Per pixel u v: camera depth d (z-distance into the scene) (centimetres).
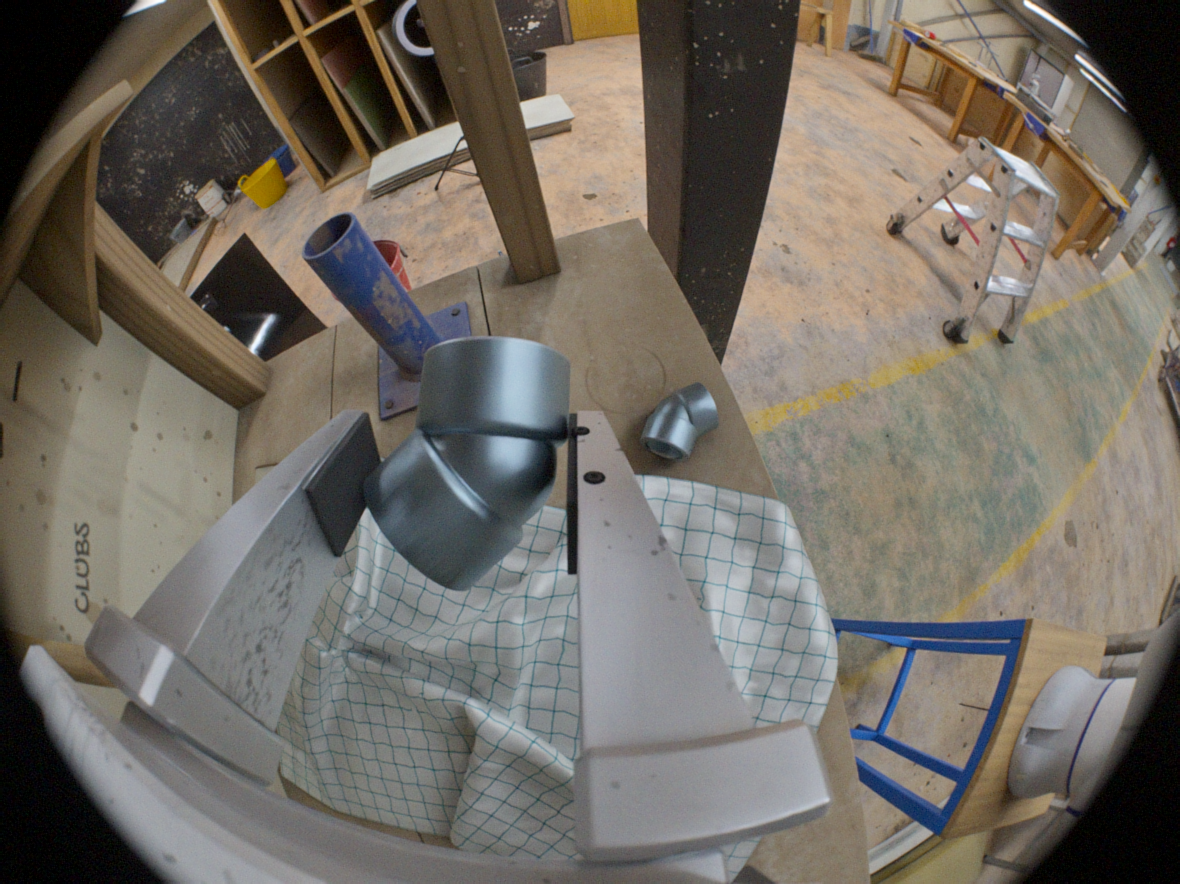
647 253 39.5
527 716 24.8
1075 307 122.1
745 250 54.5
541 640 26.4
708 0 20.5
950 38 214.0
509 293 39.3
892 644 87.6
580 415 9.6
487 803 21.1
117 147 119.0
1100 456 89.5
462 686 25.9
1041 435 102.4
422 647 25.0
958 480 104.3
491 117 22.7
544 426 9.0
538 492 9.2
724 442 31.4
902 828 58.9
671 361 34.5
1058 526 86.9
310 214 205.9
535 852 19.7
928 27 212.2
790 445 117.4
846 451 114.3
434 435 8.9
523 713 24.9
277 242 201.1
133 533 18.7
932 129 197.8
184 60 107.4
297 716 22.5
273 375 40.1
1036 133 92.8
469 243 165.2
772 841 18.2
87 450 14.7
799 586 26.2
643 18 28.3
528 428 8.7
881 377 122.0
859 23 243.8
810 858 16.5
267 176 207.4
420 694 24.3
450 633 25.5
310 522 7.0
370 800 21.7
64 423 12.0
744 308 137.3
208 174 236.4
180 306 25.2
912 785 66.6
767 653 24.9
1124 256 135.0
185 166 208.0
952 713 74.2
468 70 18.7
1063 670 19.2
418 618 28.2
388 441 34.7
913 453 110.6
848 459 113.3
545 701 25.2
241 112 203.5
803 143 179.5
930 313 129.7
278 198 230.8
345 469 8.4
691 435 28.7
